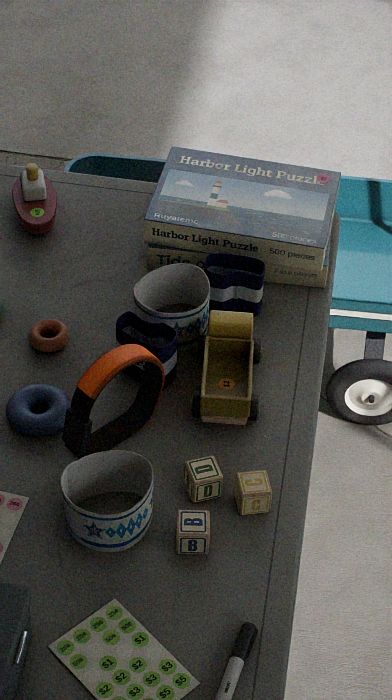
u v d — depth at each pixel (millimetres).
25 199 1975
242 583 1532
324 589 2418
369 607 2393
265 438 1698
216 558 1557
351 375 2605
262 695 1426
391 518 2544
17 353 1795
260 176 1958
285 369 1791
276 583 1534
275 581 1536
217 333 1741
